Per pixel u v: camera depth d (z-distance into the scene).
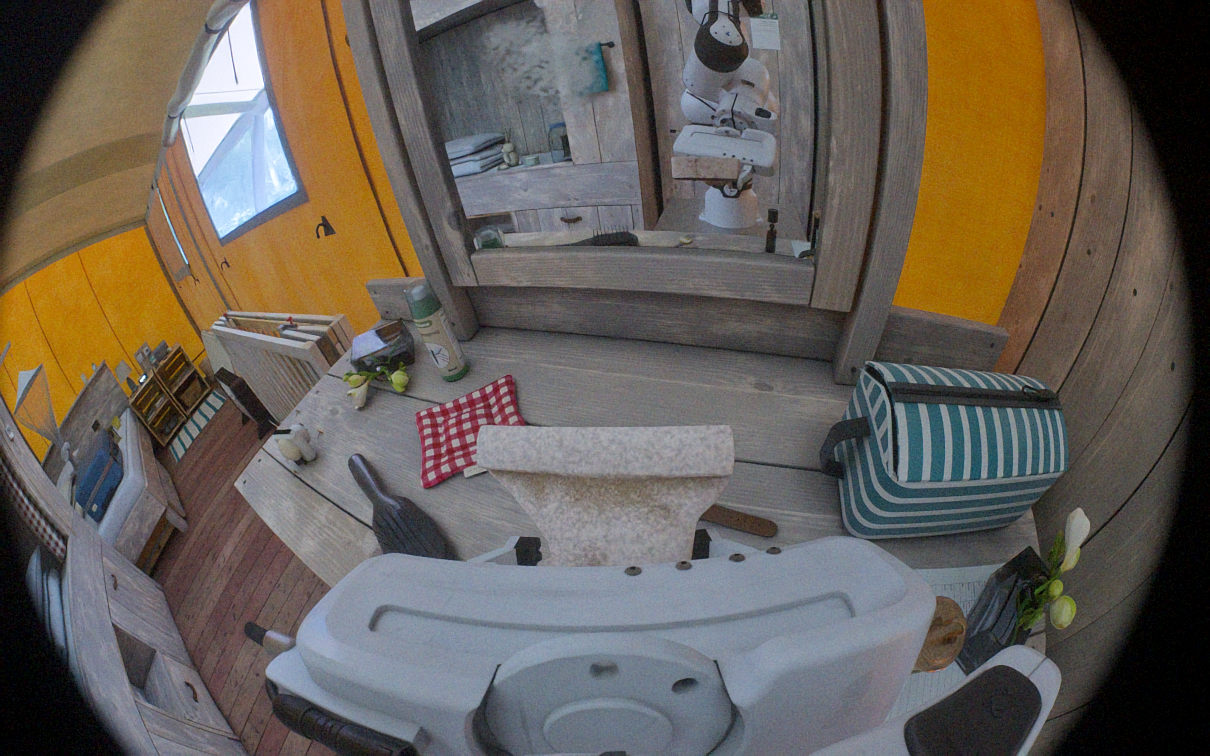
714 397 0.427
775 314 0.421
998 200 0.273
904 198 0.240
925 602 0.054
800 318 0.410
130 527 0.794
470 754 0.055
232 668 0.688
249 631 0.069
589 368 0.500
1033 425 0.154
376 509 0.350
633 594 0.103
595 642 0.065
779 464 0.345
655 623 0.087
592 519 0.155
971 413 0.187
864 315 0.333
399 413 0.491
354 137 0.569
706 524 0.314
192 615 0.820
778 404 0.401
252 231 0.925
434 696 0.057
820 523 0.286
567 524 0.157
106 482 0.720
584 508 0.158
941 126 0.264
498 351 0.562
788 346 0.442
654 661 0.061
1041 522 0.181
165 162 0.866
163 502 1.083
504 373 0.520
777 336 0.439
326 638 0.067
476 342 0.590
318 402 0.543
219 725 0.395
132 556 0.746
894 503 0.209
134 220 1.422
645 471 0.152
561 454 0.164
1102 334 0.110
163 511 1.070
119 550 0.657
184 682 0.430
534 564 0.161
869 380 0.256
